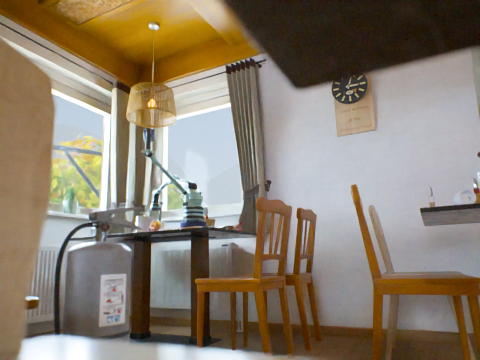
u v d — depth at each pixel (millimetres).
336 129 2899
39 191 473
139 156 3683
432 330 2375
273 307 2890
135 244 2807
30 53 2934
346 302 2646
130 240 2695
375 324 1589
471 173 2423
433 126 2578
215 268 3074
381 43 320
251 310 2970
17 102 484
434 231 2465
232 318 2320
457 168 2465
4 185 436
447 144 2518
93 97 3569
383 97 2772
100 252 1142
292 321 2802
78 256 1136
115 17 3221
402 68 2743
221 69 3526
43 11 3023
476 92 2429
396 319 2237
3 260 410
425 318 2404
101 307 1113
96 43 3501
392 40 316
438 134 2554
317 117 2989
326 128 2938
